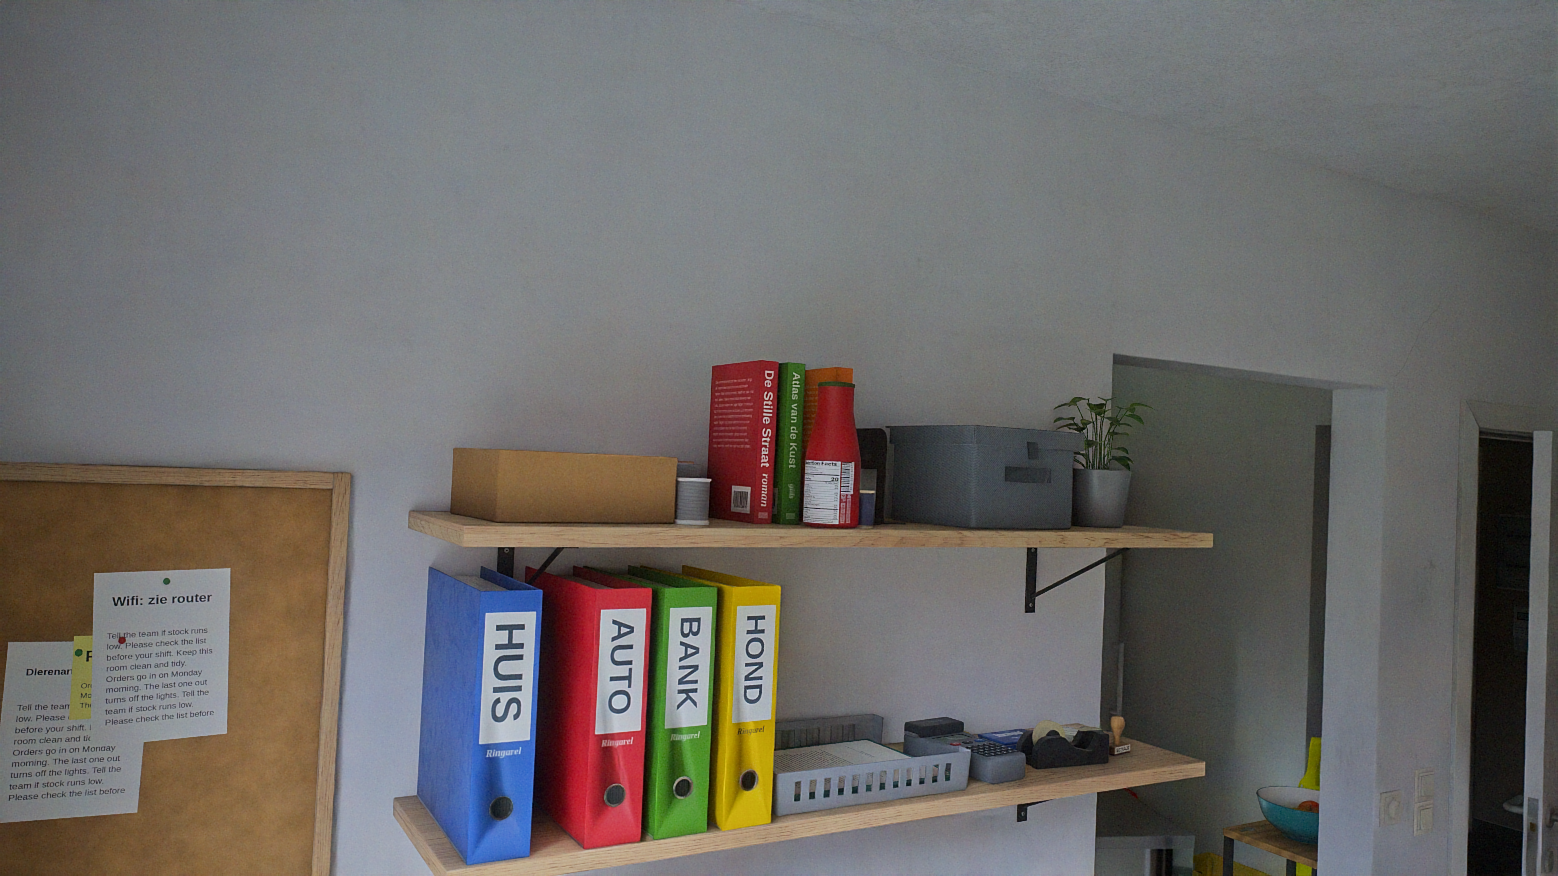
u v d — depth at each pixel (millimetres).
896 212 1951
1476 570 6071
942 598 2002
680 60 1740
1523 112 2134
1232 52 1901
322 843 1455
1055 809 2142
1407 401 2735
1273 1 1694
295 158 1458
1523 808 2792
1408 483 2737
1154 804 5014
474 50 1577
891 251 1945
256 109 1435
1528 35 1777
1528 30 1758
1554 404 3093
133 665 1352
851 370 1652
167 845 1372
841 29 1876
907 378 1963
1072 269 2164
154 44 1377
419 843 1378
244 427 1428
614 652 1370
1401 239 2722
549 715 1482
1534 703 2745
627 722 1378
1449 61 1898
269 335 1443
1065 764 1831
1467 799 2843
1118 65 1984
